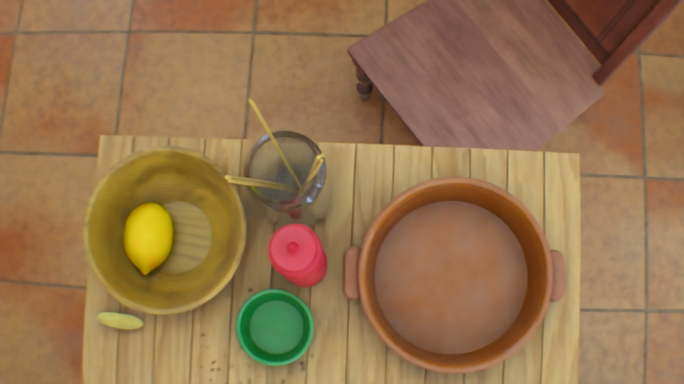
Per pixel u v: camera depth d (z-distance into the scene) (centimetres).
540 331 92.2
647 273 183.2
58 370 178.7
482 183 89.4
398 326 91.6
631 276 182.9
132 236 87.9
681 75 192.5
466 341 91.2
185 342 92.0
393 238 93.5
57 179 187.6
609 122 190.1
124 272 89.5
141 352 91.8
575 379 91.1
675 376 178.2
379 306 91.6
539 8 167.4
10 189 187.1
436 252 93.2
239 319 90.0
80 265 183.6
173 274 92.3
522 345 86.1
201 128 189.9
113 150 96.5
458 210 94.1
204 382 91.1
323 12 195.5
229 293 93.2
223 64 192.9
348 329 92.4
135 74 192.6
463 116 160.3
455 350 91.0
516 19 166.4
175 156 88.9
